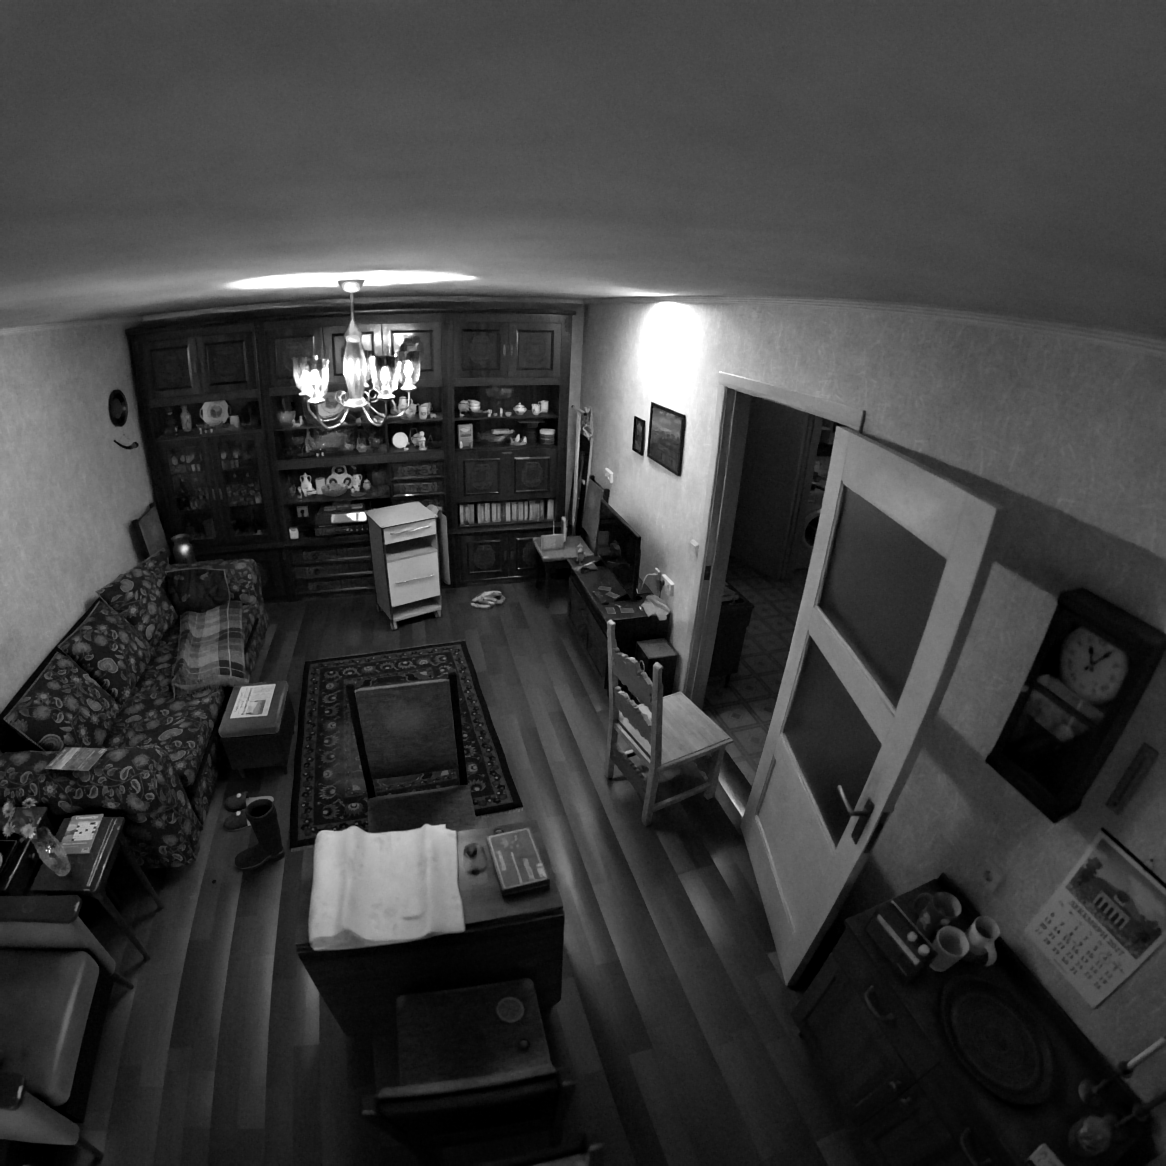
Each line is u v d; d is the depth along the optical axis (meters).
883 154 0.351
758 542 5.670
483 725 3.439
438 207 0.709
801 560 5.764
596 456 4.796
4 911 1.322
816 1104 1.536
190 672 2.895
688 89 0.291
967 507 1.215
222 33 0.189
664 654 3.430
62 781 1.848
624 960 2.113
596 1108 1.561
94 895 1.588
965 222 0.491
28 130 0.229
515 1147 1.423
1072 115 0.203
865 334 1.780
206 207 0.564
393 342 4.120
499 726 3.453
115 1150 1.120
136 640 2.898
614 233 0.929
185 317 3.840
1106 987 0.977
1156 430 0.922
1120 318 0.809
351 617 4.528
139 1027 1.546
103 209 0.472
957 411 1.467
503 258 1.430
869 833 1.561
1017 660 1.341
